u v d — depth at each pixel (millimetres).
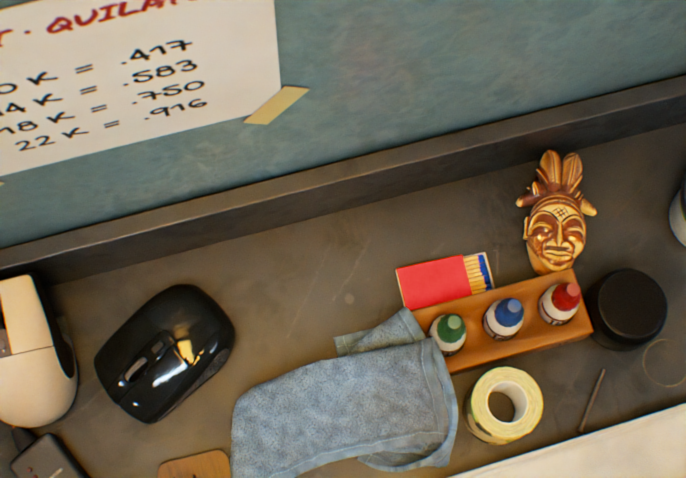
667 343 727
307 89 569
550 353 725
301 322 732
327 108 606
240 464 672
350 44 532
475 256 742
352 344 722
